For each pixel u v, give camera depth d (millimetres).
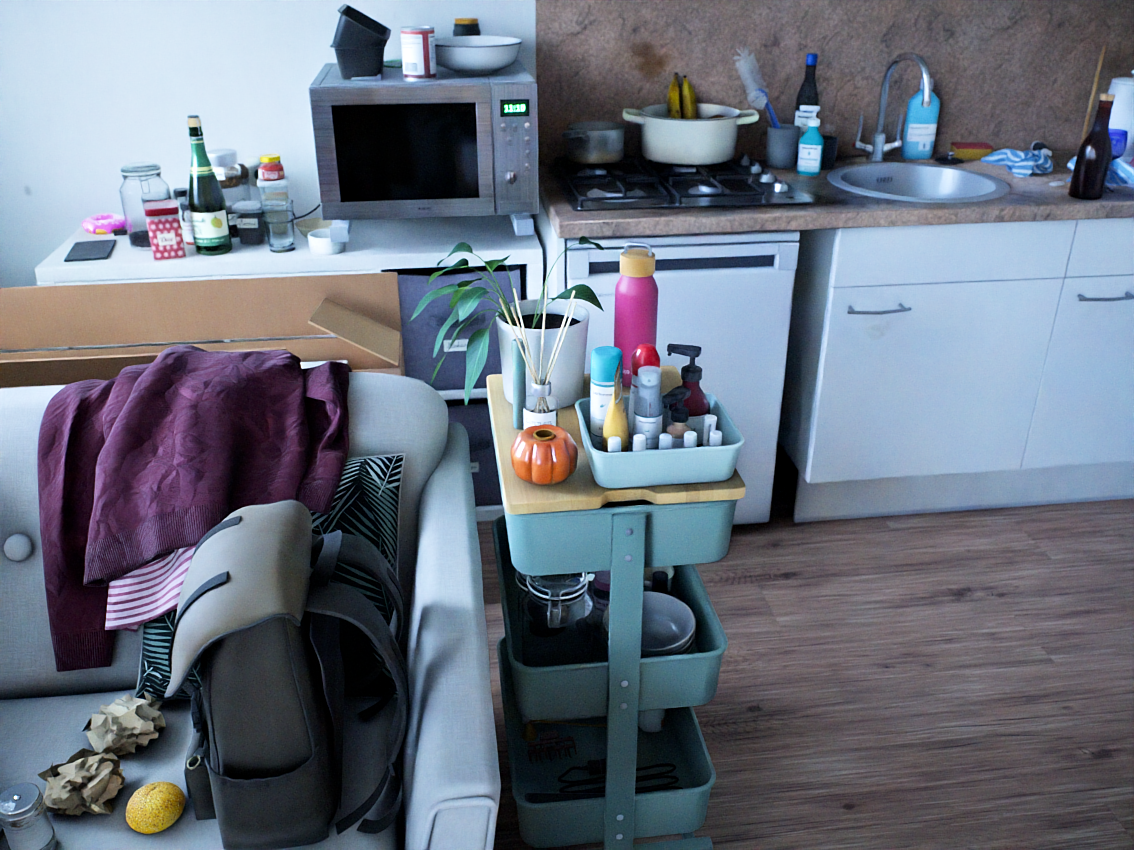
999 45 2776
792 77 2741
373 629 1176
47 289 2106
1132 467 2841
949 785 1917
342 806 1340
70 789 1300
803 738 2029
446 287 1578
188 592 1166
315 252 2409
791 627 2353
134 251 2440
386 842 1306
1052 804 1876
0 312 2116
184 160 2635
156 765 1399
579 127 2645
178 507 1458
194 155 2316
